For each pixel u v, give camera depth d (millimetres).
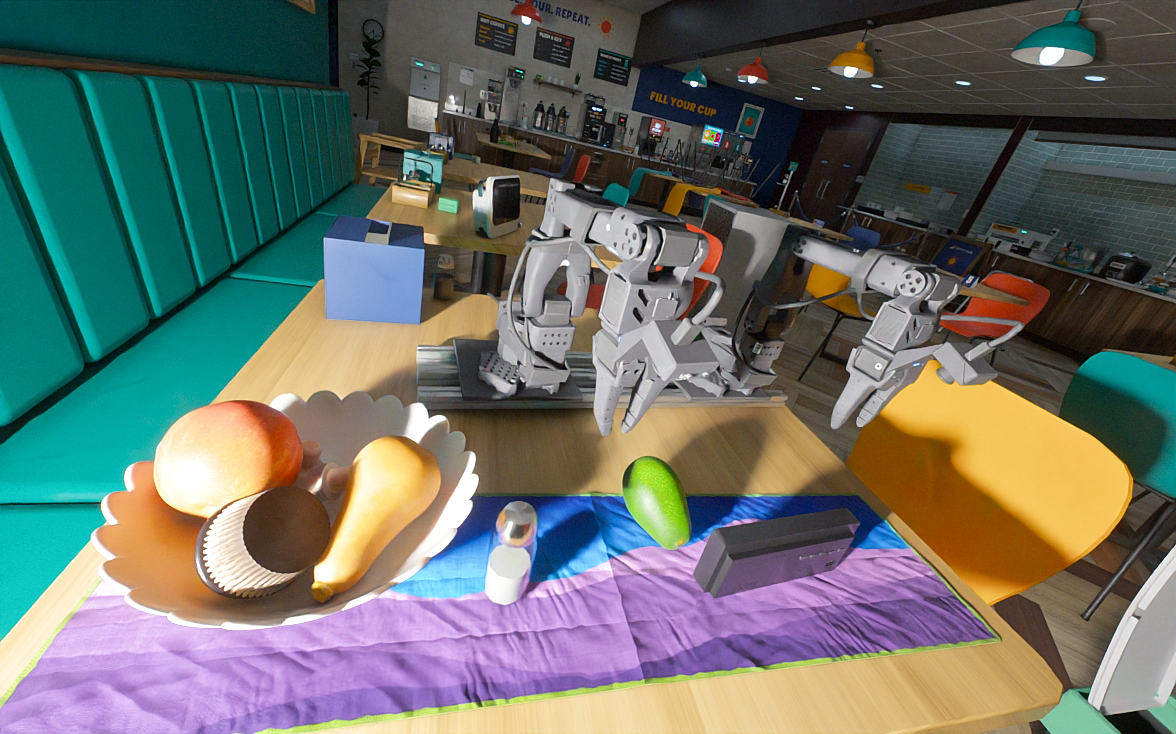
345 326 656
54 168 760
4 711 230
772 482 546
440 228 1249
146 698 247
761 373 624
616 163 8389
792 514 500
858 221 7874
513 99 7928
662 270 353
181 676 258
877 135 7687
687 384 670
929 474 916
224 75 1418
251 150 1458
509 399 541
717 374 686
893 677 355
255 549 261
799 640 364
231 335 1087
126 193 923
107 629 270
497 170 2695
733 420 659
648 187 8734
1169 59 3253
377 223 747
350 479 334
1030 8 3014
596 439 546
